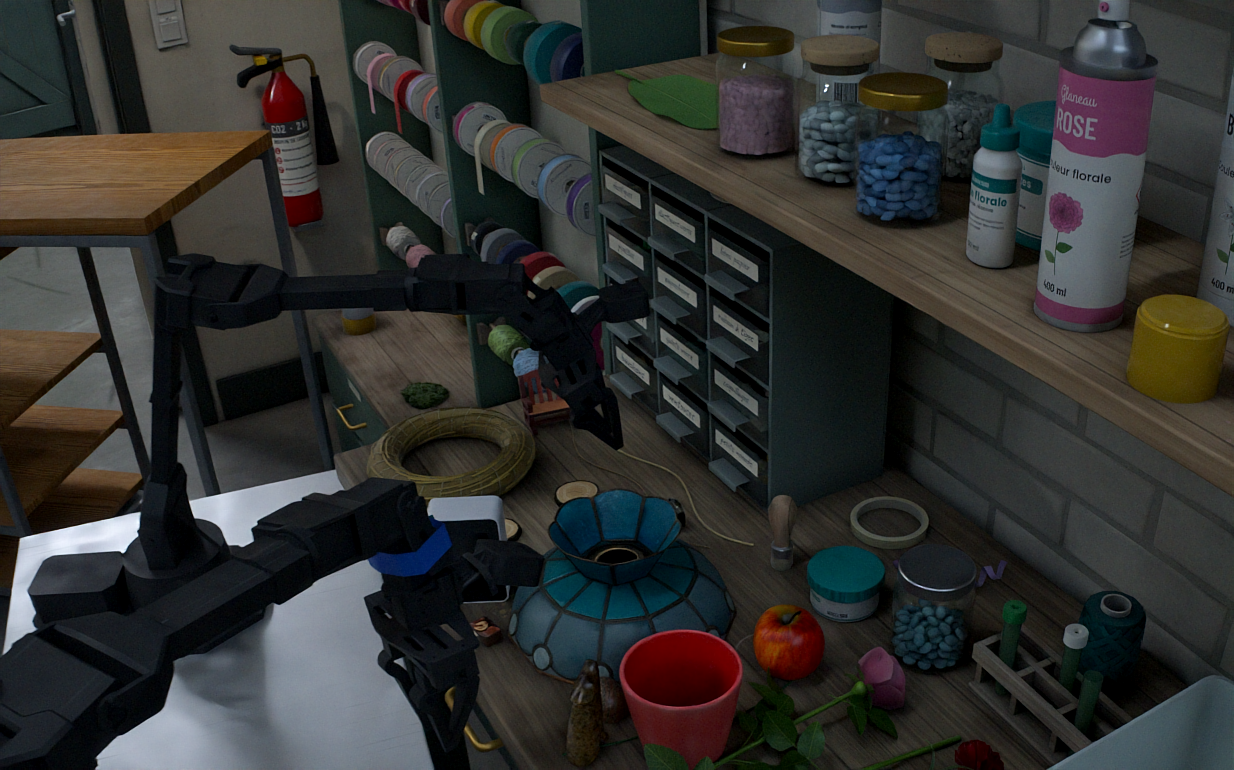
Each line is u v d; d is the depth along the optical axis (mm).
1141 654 1218
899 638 1214
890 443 1571
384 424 2470
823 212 1082
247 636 1421
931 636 1202
